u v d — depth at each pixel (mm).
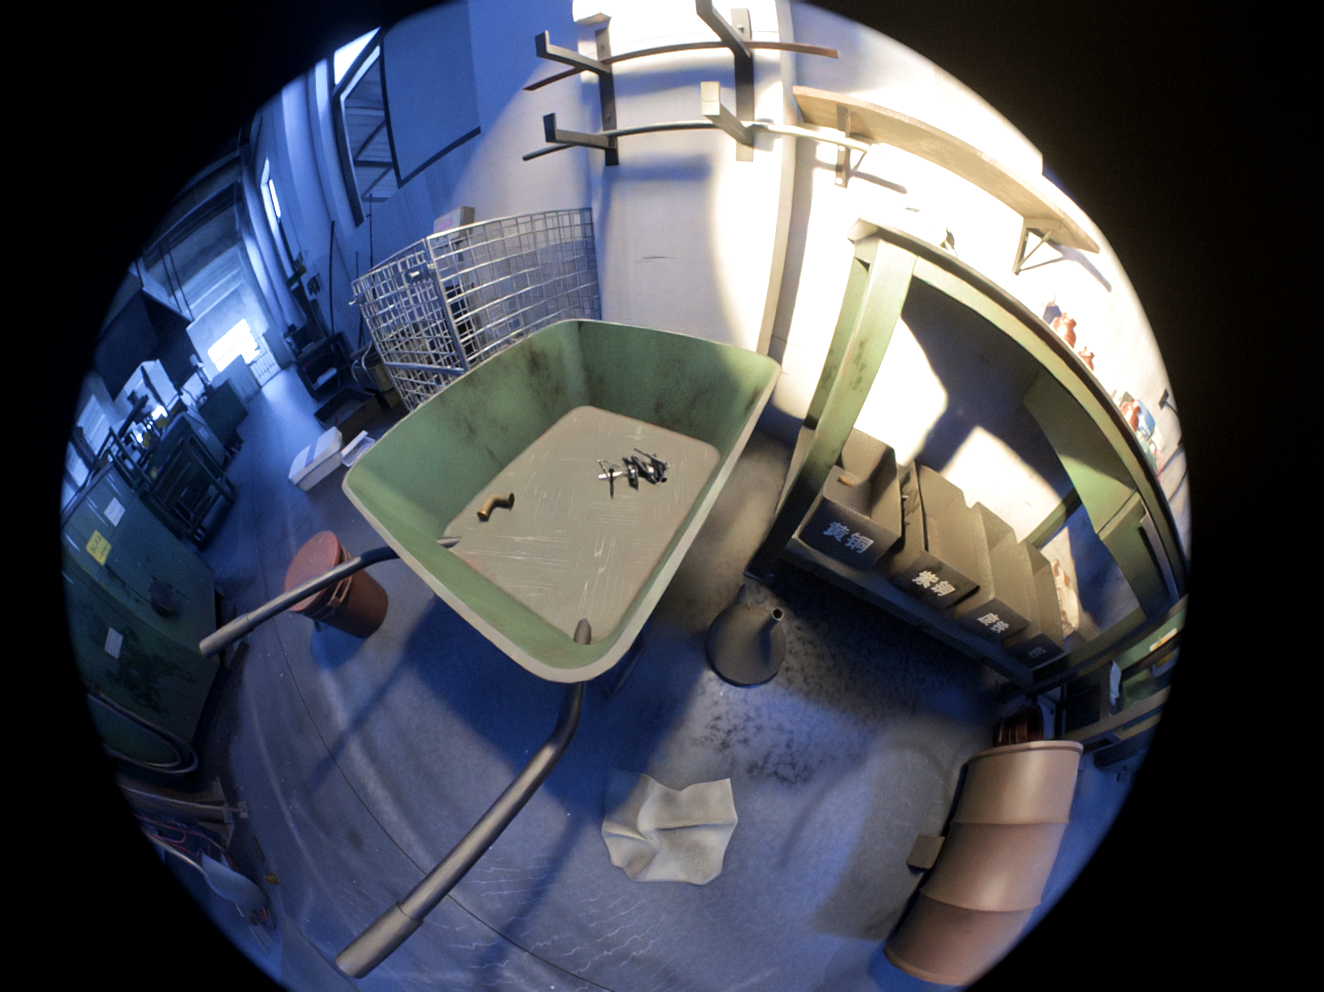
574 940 305
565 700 363
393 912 91
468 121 455
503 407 637
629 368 688
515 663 709
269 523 1078
